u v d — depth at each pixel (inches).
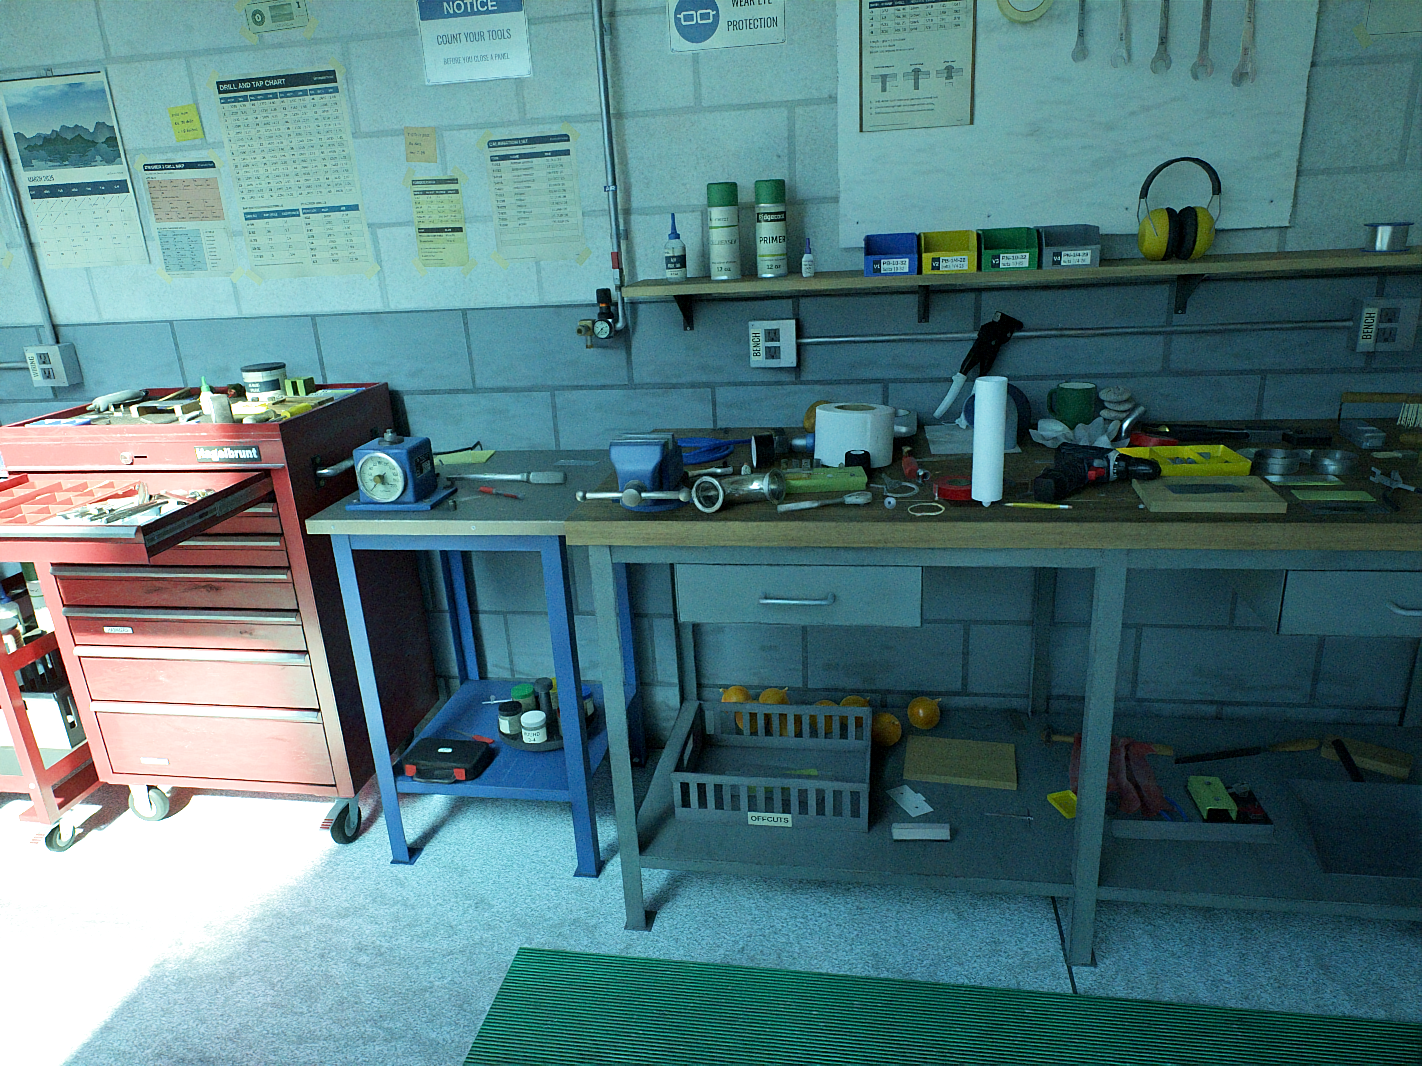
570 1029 69.18
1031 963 72.94
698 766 87.55
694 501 66.76
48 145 93.16
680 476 70.23
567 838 90.51
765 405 89.85
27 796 102.42
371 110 87.06
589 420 93.31
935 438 82.30
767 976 72.85
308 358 96.20
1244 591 67.69
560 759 87.45
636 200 85.74
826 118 80.91
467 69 84.37
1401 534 57.39
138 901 85.36
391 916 81.73
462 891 84.25
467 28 83.25
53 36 89.78
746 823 79.22
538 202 87.17
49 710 94.32
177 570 83.26
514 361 92.61
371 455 76.16
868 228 82.05
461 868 87.21
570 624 77.81
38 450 81.99
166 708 88.52
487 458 91.71
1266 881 69.76
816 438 75.14
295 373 96.98
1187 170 76.56
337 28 85.22
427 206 89.01
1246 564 60.81
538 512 75.25
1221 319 80.83
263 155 90.05
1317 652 88.78
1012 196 79.33
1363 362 80.11
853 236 82.46
